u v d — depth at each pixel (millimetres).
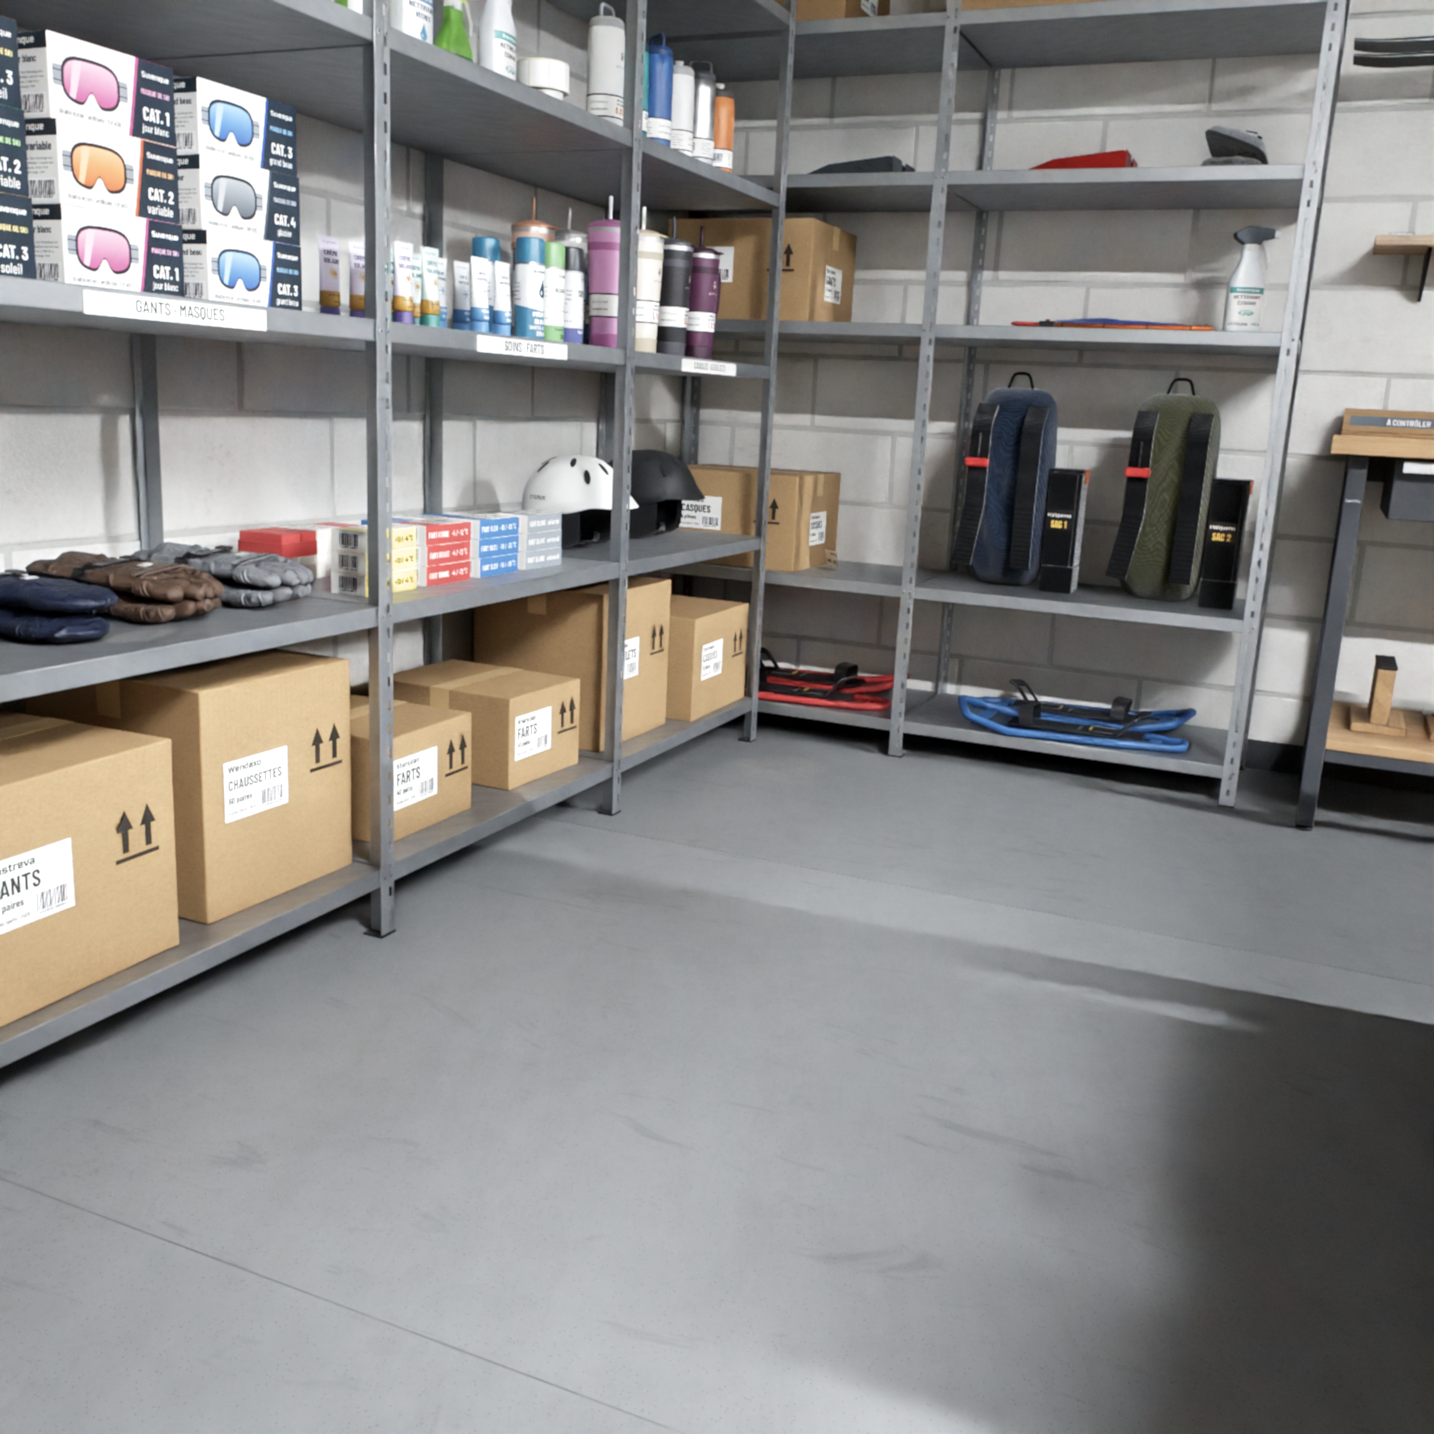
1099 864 2839
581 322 2738
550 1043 1936
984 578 3650
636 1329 1350
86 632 1727
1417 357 3371
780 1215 1553
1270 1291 1460
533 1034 1961
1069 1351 1350
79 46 1611
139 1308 1345
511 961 2209
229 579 2091
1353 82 3319
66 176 1612
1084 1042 2023
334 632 2066
